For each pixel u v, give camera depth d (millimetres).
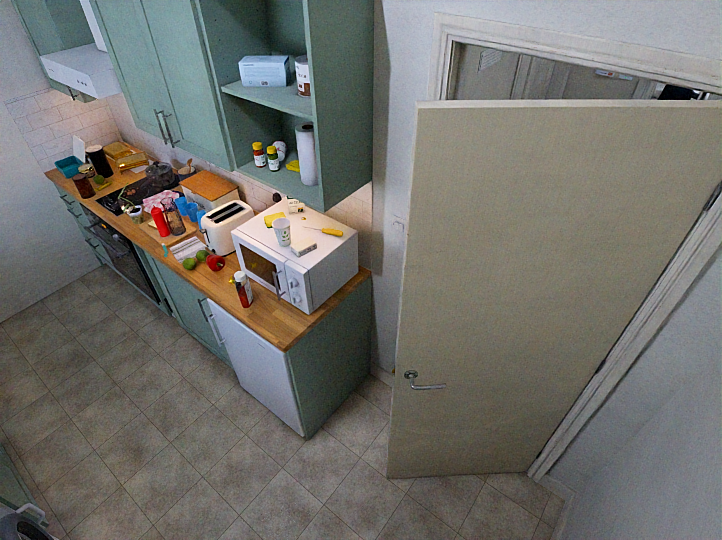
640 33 907
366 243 1948
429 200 971
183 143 1882
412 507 2063
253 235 1820
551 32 1003
